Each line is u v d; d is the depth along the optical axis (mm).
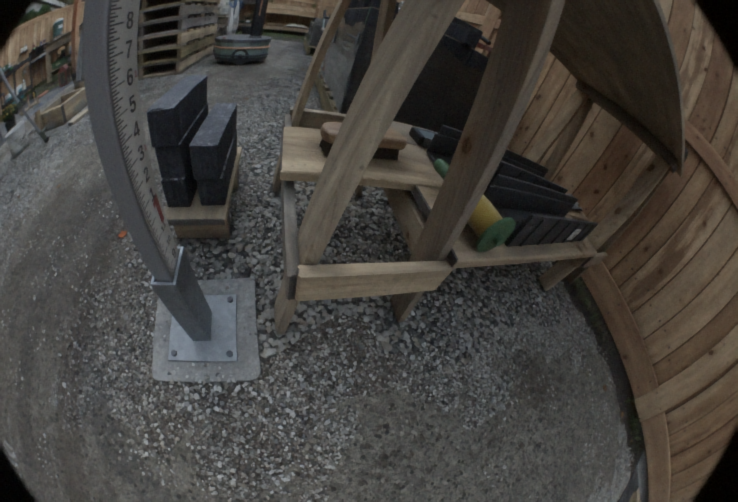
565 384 573
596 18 167
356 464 354
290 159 415
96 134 106
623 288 719
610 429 468
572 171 968
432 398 480
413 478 352
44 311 248
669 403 331
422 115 1069
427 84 941
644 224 616
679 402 278
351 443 382
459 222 322
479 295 721
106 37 59
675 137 241
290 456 336
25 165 378
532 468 382
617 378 640
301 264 322
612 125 695
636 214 567
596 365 659
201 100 450
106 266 411
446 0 112
